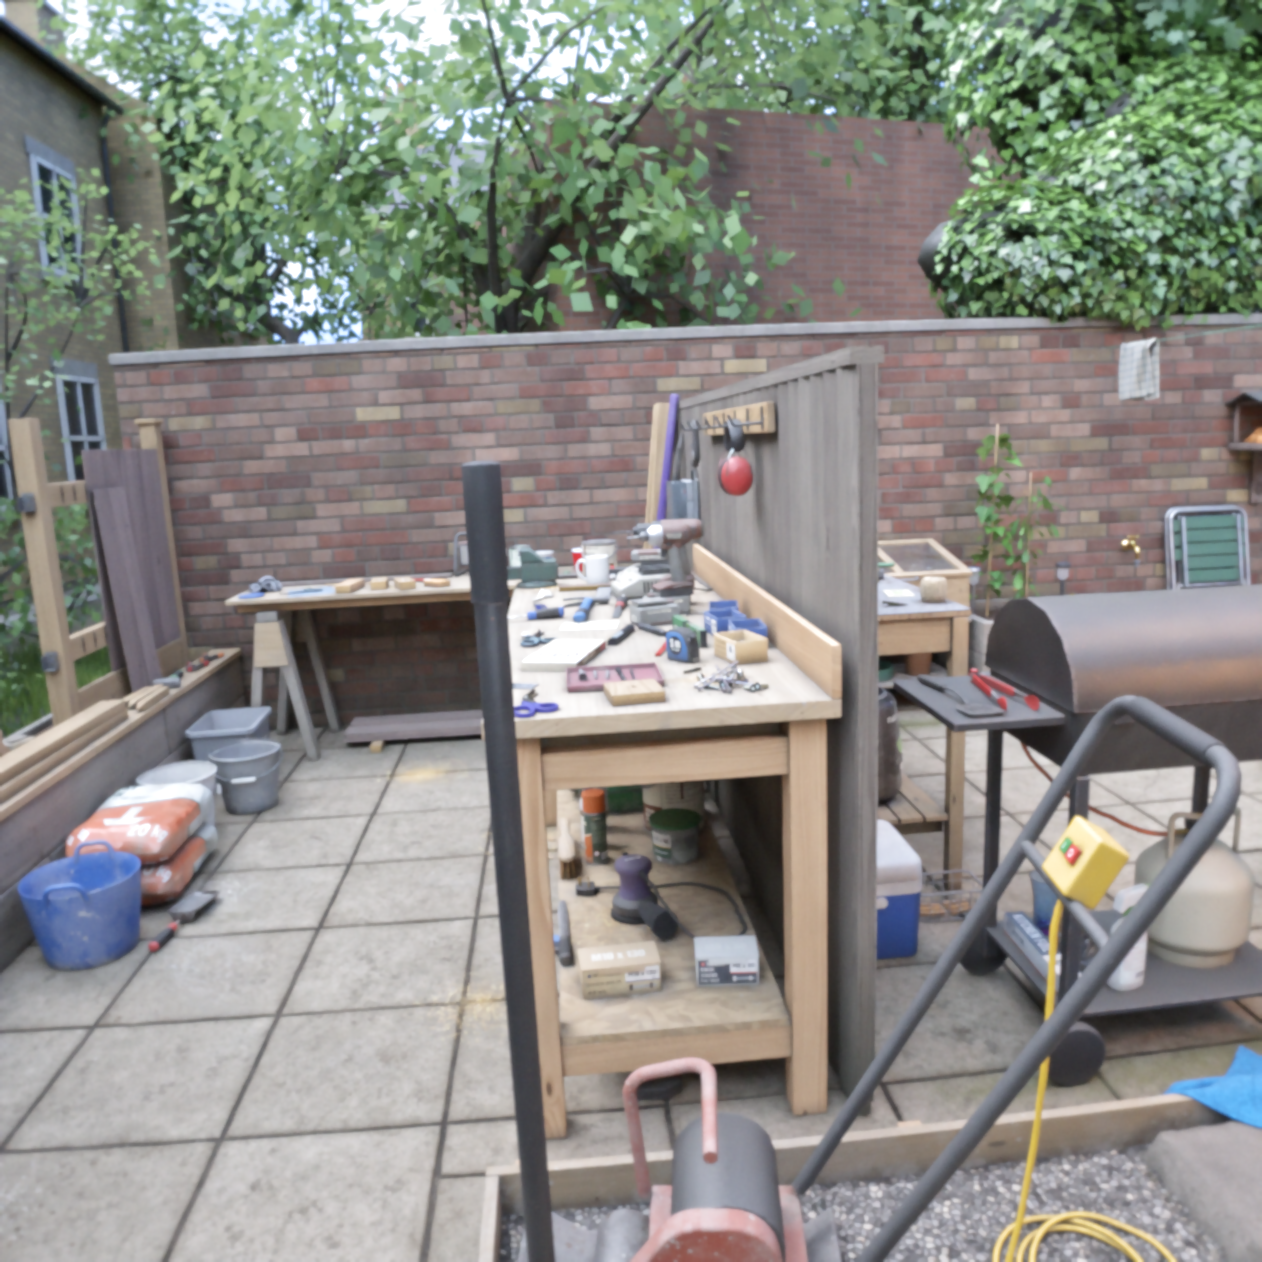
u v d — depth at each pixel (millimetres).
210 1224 1757
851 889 1910
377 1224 1749
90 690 3784
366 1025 2381
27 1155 1946
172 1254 1689
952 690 2098
